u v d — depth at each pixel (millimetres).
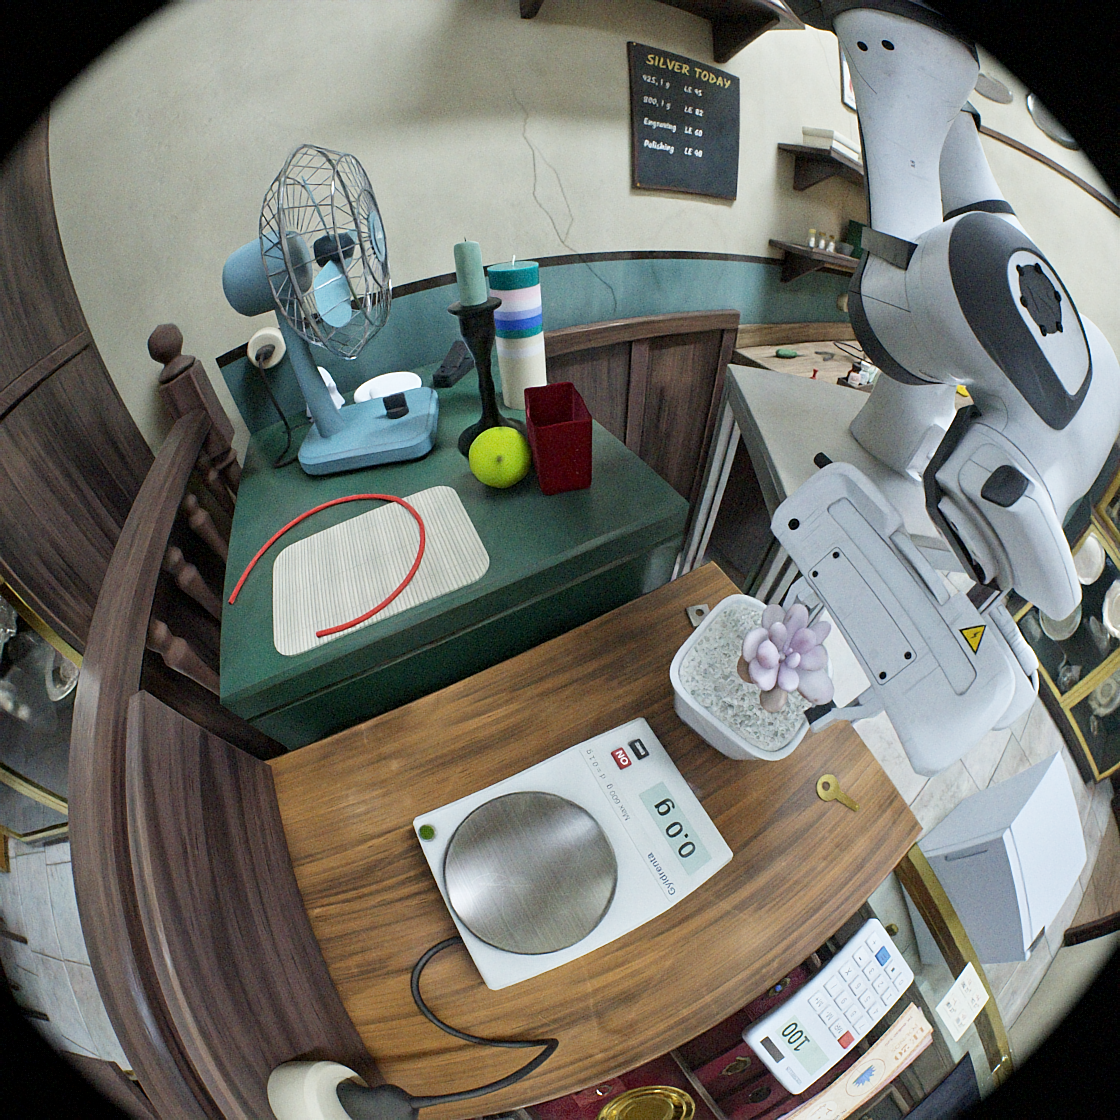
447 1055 160
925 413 351
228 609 363
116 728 171
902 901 698
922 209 120
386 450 468
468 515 423
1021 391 88
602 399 960
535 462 434
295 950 184
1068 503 91
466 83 339
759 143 546
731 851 259
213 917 137
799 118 482
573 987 202
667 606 410
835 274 943
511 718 347
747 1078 183
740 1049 218
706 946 212
